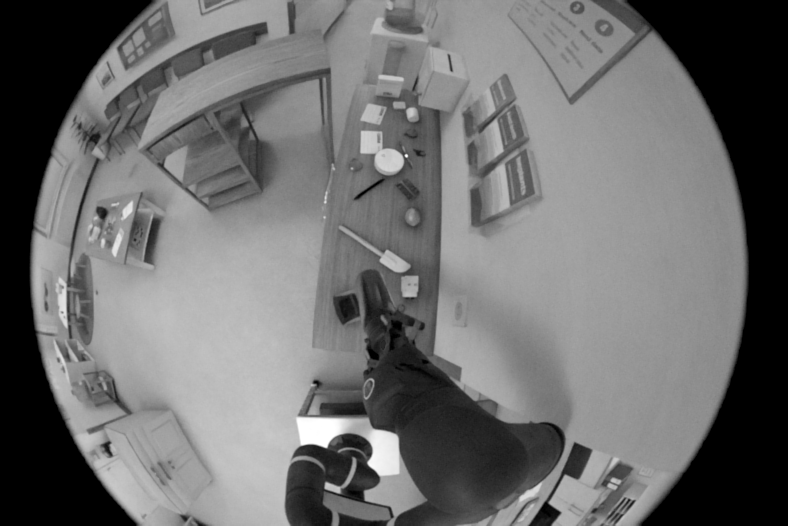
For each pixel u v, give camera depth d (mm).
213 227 1544
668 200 114
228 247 1547
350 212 886
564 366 279
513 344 423
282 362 1501
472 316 614
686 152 59
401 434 190
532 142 386
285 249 1611
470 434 152
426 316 873
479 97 537
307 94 1816
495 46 447
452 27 774
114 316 1208
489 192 500
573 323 280
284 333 1533
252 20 902
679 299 101
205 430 1279
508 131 433
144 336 1290
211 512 988
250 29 998
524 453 134
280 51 764
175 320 1389
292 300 1572
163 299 1388
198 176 1118
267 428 1397
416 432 177
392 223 902
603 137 206
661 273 134
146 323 1315
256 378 1451
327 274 844
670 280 118
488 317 534
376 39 916
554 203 340
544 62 281
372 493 1410
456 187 800
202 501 1013
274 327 1528
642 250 166
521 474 121
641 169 150
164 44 557
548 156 344
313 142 1751
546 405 291
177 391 1289
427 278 892
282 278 1582
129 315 1271
